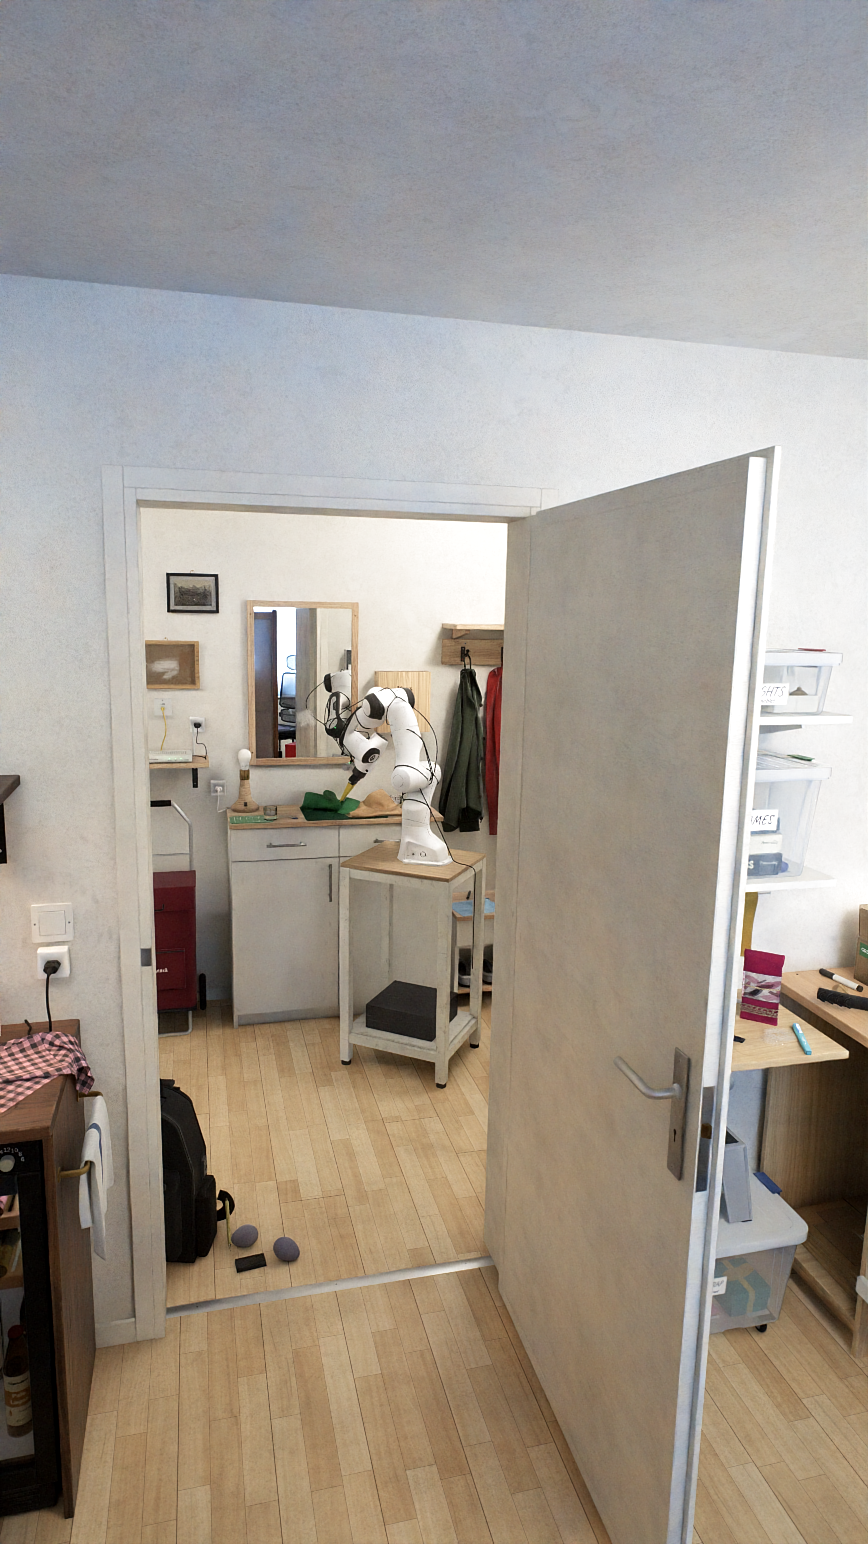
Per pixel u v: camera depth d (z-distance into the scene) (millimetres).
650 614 1569
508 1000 2412
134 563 1976
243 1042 3879
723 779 1360
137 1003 2142
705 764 1411
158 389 1941
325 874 3962
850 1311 2308
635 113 1206
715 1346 2309
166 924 3827
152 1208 2238
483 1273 2549
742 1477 1959
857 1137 2698
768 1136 2617
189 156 1344
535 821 2127
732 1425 2084
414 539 4167
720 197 1443
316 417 2029
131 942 2114
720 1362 2260
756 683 1325
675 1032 1520
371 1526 1839
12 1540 1798
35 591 1951
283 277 1827
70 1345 1852
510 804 2360
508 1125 2366
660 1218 1586
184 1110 2573
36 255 1736
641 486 1585
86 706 2015
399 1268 2562
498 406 2123
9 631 1952
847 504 2387
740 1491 1927
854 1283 2373
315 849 3932
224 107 1210
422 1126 3271
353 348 2023
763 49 1066
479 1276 2537
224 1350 2268
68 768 2028
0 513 1909
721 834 1371
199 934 4238
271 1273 2534
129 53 1096
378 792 4152
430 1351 2277
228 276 1827
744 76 1119
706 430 2257
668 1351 1570
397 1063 3724
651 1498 1644
